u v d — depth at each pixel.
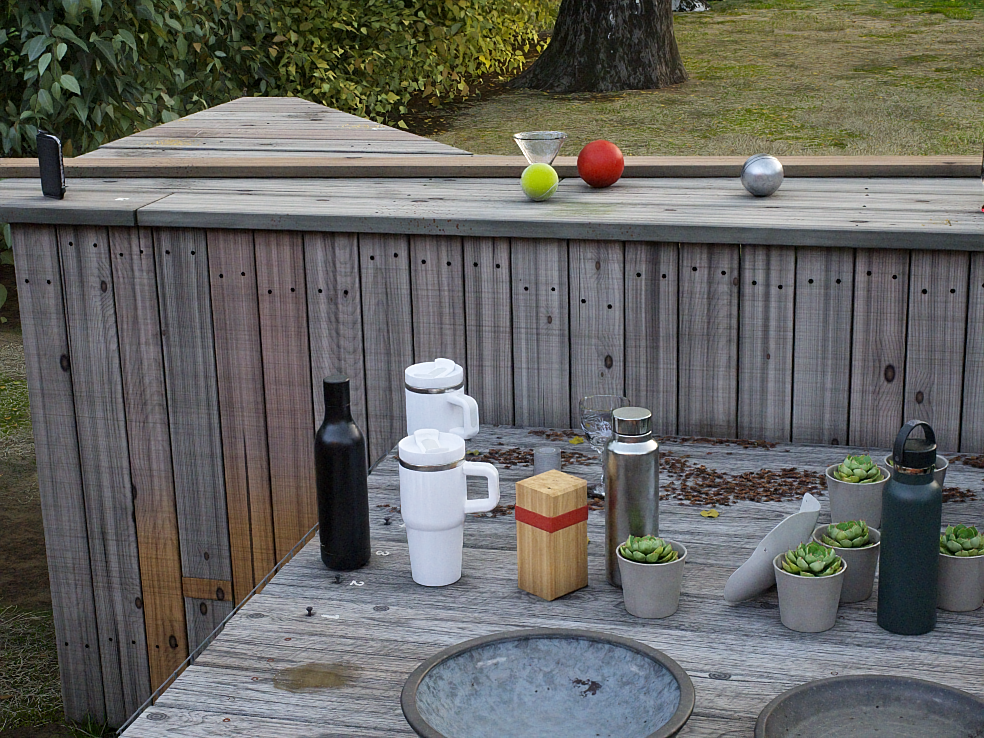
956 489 2.557
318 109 4.117
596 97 11.203
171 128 3.874
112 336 3.067
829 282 2.700
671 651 2.058
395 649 2.084
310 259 2.923
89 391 3.113
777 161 2.893
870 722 1.858
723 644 2.073
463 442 2.233
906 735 1.828
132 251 3.006
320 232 2.903
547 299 2.830
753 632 2.102
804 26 14.443
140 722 1.921
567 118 10.460
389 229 2.841
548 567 2.194
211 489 3.107
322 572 2.318
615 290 2.797
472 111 10.807
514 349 2.872
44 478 3.195
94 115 6.479
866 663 2.014
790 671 2.000
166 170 3.248
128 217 2.953
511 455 2.757
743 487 2.580
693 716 1.900
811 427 2.777
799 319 2.730
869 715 1.873
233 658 2.071
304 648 2.093
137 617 3.230
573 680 1.909
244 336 2.998
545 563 2.197
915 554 2.050
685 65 12.487
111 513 3.178
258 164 3.226
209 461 3.091
